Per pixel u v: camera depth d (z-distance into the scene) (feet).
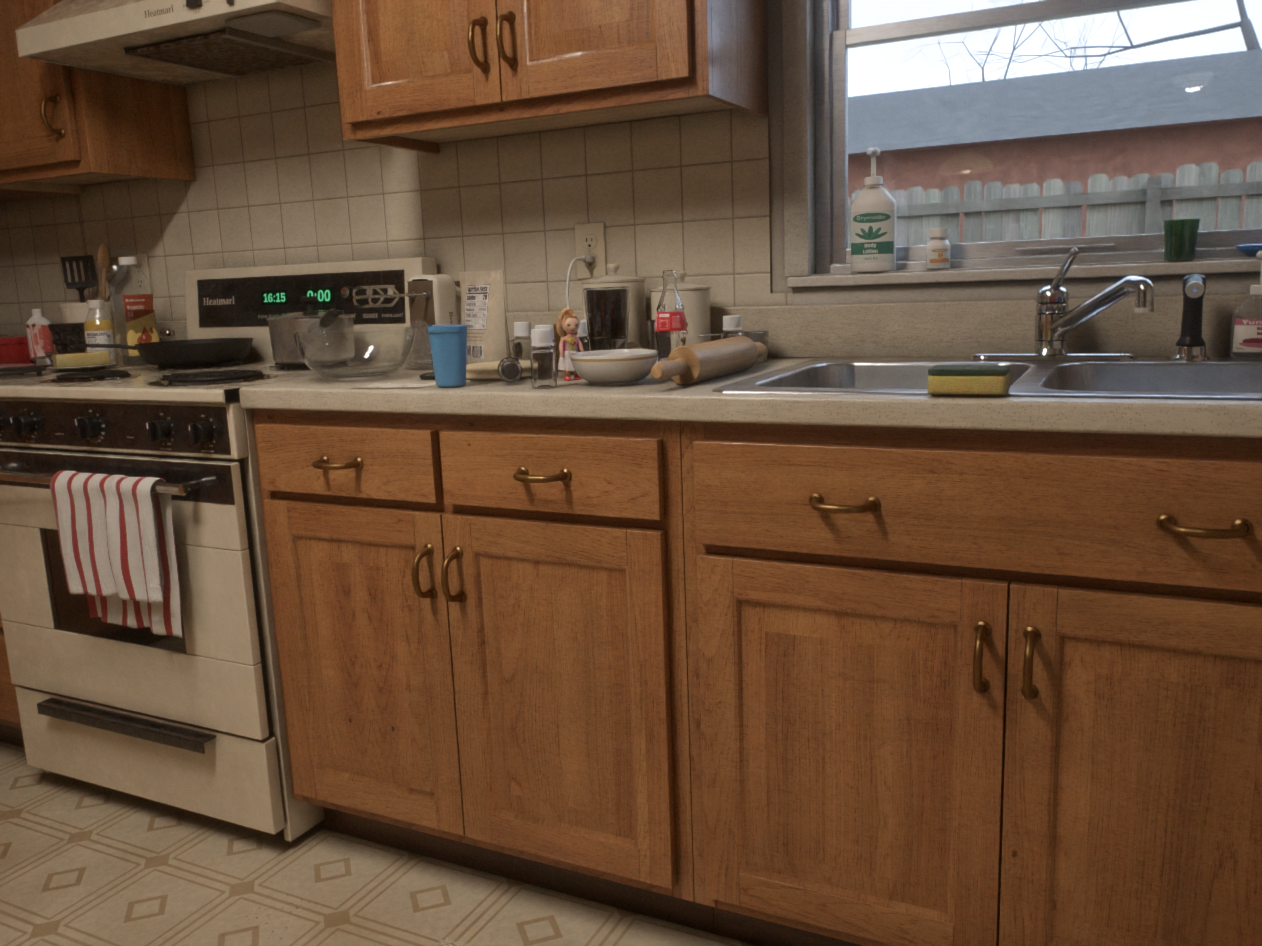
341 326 7.207
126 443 6.390
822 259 6.545
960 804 4.470
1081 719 4.187
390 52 6.280
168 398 6.075
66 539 6.387
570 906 5.851
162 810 7.133
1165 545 3.917
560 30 5.746
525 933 5.623
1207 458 3.845
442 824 5.881
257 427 5.973
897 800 4.603
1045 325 5.501
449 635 5.609
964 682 4.364
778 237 6.481
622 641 5.133
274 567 6.119
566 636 5.257
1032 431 4.123
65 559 6.422
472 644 5.541
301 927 5.755
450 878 6.175
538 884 6.052
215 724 6.435
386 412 5.513
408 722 5.862
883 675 4.526
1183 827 4.076
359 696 6.001
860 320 6.274
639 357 5.131
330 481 5.792
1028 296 5.852
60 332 8.449
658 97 5.625
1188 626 3.933
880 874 4.706
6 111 7.969
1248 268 5.303
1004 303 5.886
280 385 6.011
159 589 6.101
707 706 4.952
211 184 8.539
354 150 7.815
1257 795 3.934
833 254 6.547
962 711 4.391
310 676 6.184
